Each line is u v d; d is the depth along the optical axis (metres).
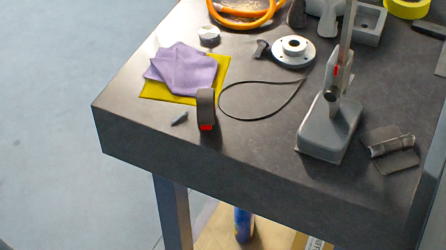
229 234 1.780
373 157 1.092
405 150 1.100
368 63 1.257
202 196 2.143
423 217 2.050
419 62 1.256
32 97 2.496
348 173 1.070
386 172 1.063
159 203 1.520
